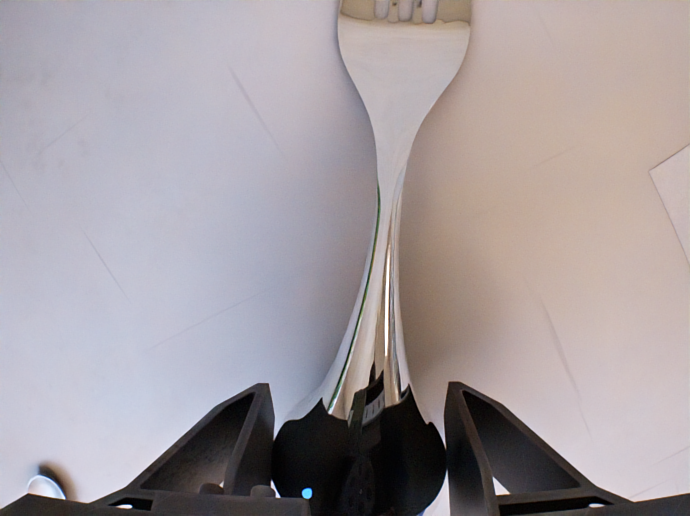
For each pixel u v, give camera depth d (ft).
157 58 0.428
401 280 0.480
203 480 0.402
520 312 0.483
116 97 0.441
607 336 0.486
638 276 0.464
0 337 0.537
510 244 0.462
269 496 0.239
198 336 0.514
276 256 0.481
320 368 0.516
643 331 0.481
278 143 0.447
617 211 0.445
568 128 0.425
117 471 0.588
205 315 0.506
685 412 0.510
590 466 0.539
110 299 0.508
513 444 0.385
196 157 0.455
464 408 0.390
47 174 0.469
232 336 0.511
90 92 0.441
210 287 0.495
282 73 0.427
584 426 0.521
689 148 0.420
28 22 0.421
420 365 0.508
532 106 0.422
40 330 0.528
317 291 0.489
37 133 0.456
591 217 0.449
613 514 0.208
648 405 0.509
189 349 0.520
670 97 0.409
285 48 0.420
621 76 0.407
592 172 0.436
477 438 0.348
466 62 0.414
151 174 0.463
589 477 0.544
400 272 0.478
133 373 0.536
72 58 0.431
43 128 0.454
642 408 0.511
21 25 0.422
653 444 0.526
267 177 0.457
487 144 0.435
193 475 0.389
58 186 0.472
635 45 0.397
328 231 0.469
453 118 0.430
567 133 0.427
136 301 0.506
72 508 0.215
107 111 0.446
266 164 0.453
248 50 0.422
